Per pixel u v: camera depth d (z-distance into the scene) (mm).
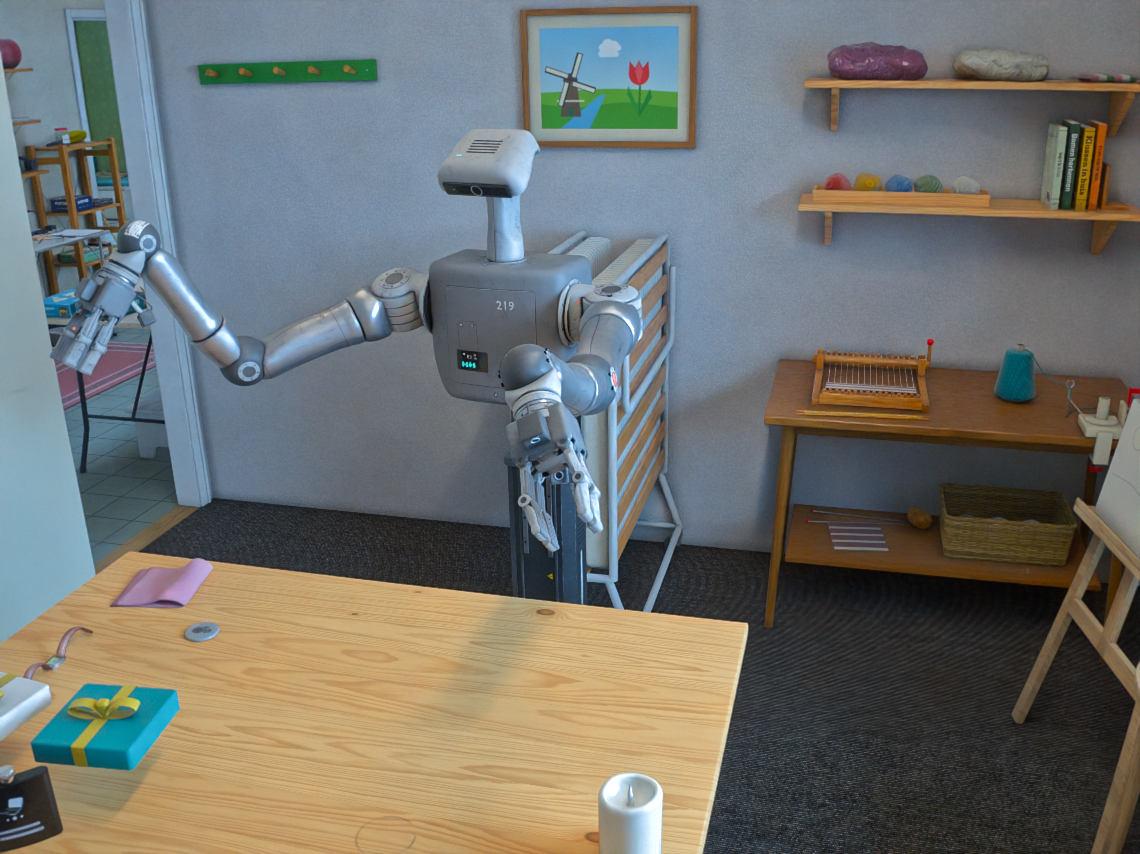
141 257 1804
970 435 2939
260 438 4266
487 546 3962
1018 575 3178
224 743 1472
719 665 1640
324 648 1705
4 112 2425
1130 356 3325
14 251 2495
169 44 3784
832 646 3266
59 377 6096
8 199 2462
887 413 3073
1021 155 3208
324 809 1341
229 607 1834
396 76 3617
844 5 3190
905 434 3097
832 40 3233
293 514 4259
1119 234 3212
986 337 3421
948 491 3479
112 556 3925
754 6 3256
